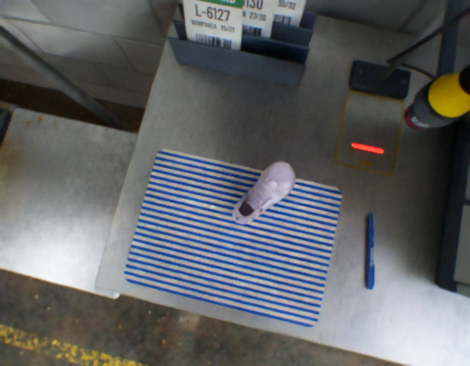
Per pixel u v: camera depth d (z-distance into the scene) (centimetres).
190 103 54.0
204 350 132.2
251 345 132.2
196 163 51.9
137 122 148.0
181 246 49.9
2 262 78.2
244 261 49.4
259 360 131.2
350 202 51.0
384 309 48.4
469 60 54.4
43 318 135.2
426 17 53.2
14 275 138.2
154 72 104.0
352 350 47.6
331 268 49.5
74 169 81.5
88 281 77.1
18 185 81.1
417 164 51.7
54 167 81.7
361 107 53.4
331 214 50.3
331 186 51.0
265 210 50.6
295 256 49.4
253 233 50.0
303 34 48.8
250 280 49.0
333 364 130.5
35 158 82.1
